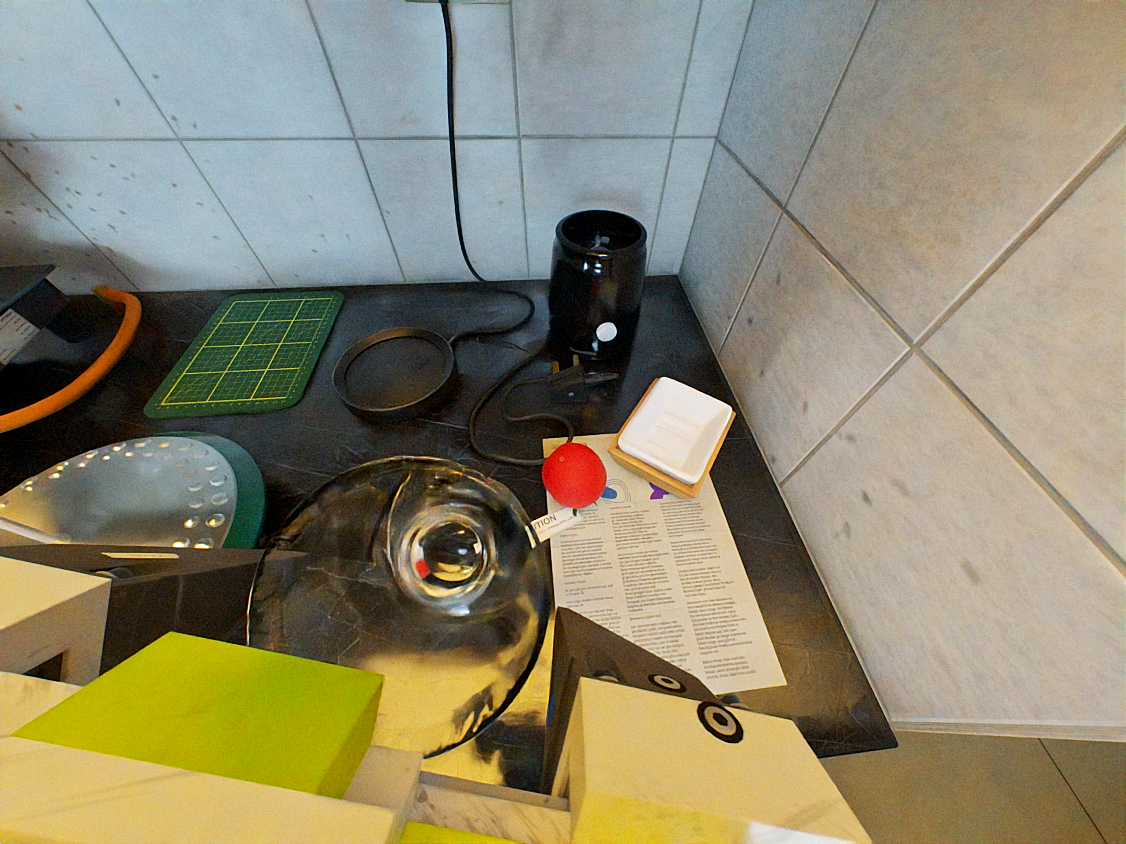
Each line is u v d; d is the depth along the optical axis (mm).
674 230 602
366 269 603
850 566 323
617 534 377
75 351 513
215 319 555
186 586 86
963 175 222
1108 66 165
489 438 444
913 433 261
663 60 441
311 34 397
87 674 70
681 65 446
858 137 290
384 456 426
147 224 522
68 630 65
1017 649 210
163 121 440
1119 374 167
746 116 433
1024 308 198
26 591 63
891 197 267
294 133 460
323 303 584
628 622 330
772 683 306
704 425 433
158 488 321
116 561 84
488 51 420
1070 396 183
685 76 454
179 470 337
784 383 395
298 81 425
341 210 532
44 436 431
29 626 60
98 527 300
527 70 436
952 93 225
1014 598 210
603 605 338
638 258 431
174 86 418
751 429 462
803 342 363
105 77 407
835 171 314
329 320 560
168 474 332
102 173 473
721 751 64
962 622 238
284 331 543
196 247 552
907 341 262
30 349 513
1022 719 210
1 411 451
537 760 275
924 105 241
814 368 351
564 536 375
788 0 355
